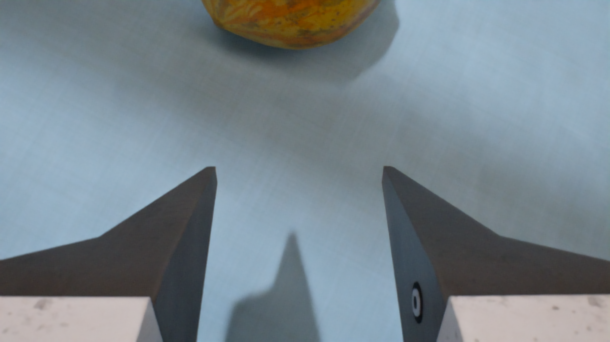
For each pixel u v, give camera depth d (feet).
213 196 0.429
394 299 0.787
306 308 0.775
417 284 0.311
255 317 0.768
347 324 0.775
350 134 0.829
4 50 0.813
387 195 0.422
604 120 0.865
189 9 0.847
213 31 0.843
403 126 0.837
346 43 0.856
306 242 0.793
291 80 0.838
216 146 0.810
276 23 0.659
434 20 0.875
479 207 0.822
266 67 0.839
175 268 0.297
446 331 0.254
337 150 0.822
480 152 0.839
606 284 0.265
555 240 0.821
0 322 0.234
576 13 0.897
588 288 0.263
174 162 0.800
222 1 0.660
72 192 0.781
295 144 0.819
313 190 0.808
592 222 0.831
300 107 0.831
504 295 0.259
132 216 0.340
